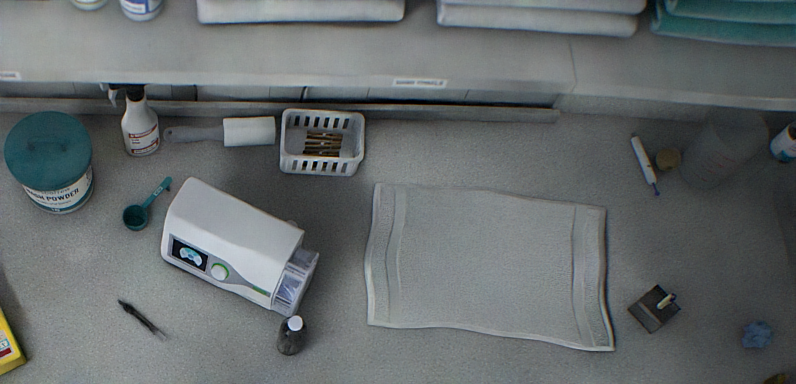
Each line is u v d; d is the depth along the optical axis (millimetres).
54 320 1422
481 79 1048
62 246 1467
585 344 1389
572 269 1435
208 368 1390
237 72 1053
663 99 1060
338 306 1423
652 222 1467
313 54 1060
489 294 1422
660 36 1069
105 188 1503
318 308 1422
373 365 1387
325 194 1493
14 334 1414
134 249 1463
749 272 1434
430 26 1073
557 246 1449
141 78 1068
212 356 1397
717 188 1490
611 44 1064
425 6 1083
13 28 1080
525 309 1412
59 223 1482
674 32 1047
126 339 1409
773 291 1422
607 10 1014
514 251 1447
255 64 1057
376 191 1488
